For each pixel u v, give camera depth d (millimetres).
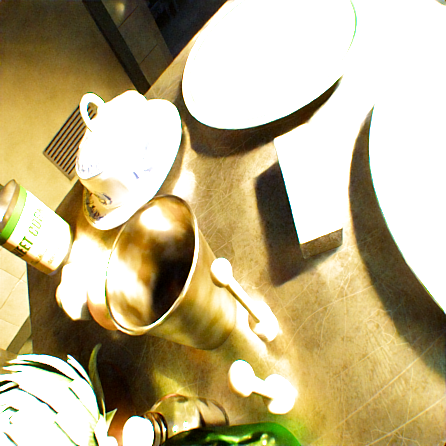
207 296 171
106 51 1331
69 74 1268
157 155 359
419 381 153
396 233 180
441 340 155
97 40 1280
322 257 218
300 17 360
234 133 329
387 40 278
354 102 266
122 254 188
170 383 234
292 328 207
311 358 192
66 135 1385
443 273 158
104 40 1301
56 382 165
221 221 282
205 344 206
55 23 1127
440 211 182
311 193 218
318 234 201
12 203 309
